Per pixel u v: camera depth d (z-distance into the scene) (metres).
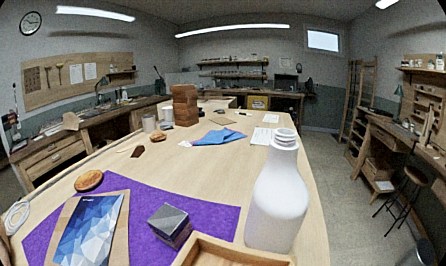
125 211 0.255
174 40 3.298
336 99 2.737
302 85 2.929
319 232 0.204
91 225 0.196
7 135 0.430
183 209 0.284
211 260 0.170
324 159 2.001
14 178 0.918
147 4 1.860
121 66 2.050
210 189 0.350
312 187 0.326
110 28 1.610
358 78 2.030
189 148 0.560
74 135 1.035
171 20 2.882
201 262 0.166
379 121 0.970
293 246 0.191
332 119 2.925
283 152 0.150
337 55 2.364
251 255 0.150
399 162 0.940
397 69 0.825
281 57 2.863
